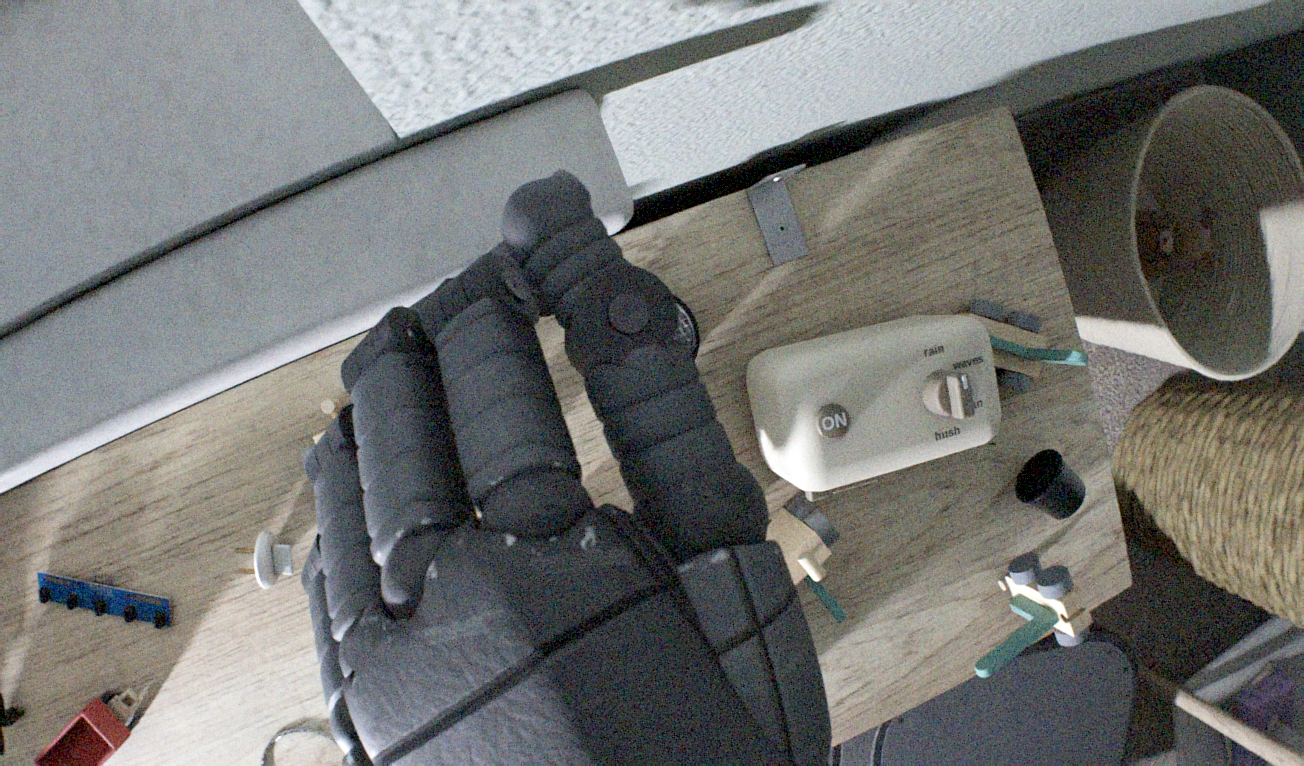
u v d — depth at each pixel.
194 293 0.163
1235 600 1.287
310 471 0.127
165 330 0.162
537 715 0.084
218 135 0.157
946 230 0.480
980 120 0.478
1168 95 1.169
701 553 0.099
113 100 0.152
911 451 0.399
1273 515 0.833
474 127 0.170
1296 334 0.906
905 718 0.918
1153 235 1.091
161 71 0.153
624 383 0.102
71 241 0.153
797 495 0.481
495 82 0.150
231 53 0.155
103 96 0.152
